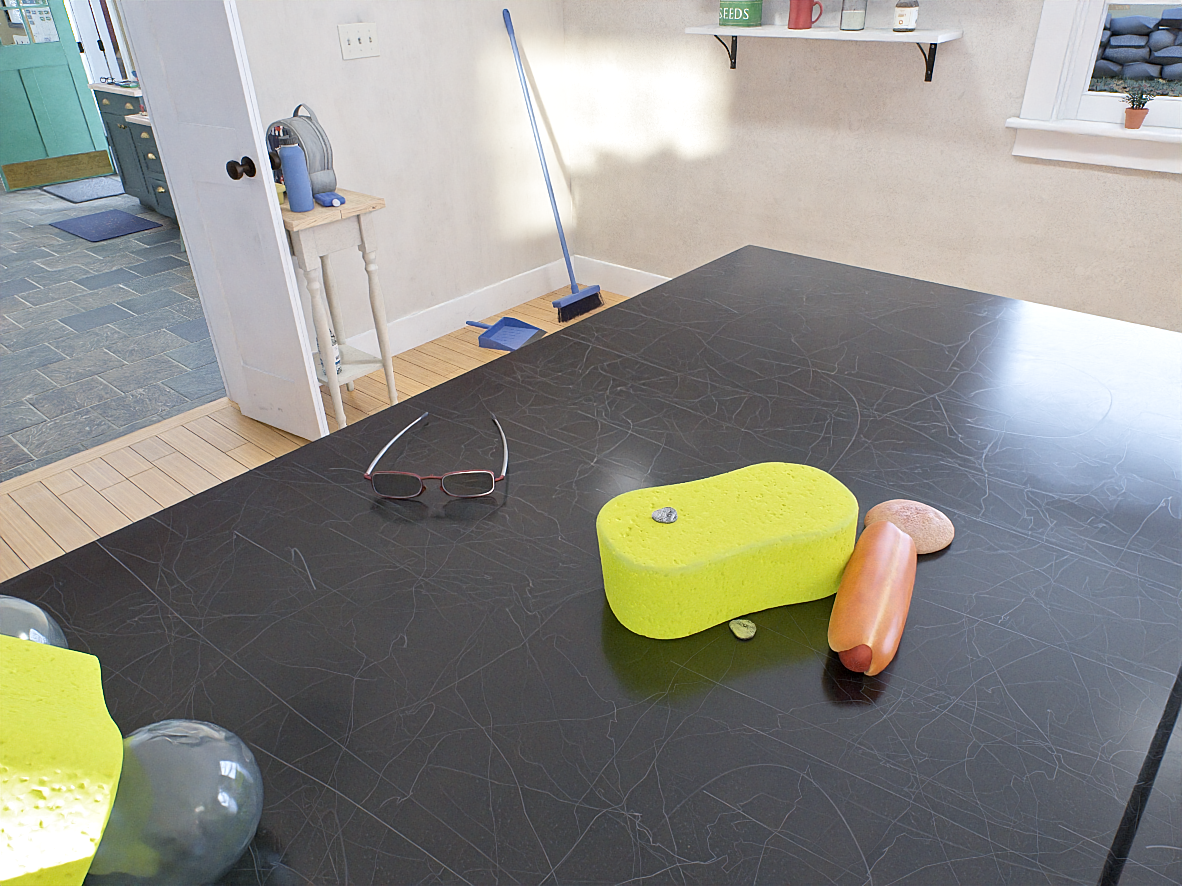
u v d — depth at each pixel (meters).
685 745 0.503
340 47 2.974
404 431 0.848
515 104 3.652
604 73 3.673
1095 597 0.605
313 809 0.473
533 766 0.494
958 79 2.752
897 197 3.039
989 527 0.681
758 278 1.207
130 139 6.099
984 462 0.765
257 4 2.717
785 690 0.538
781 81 3.154
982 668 0.549
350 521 0.715
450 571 0.652
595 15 3.584
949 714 0.518
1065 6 2.469
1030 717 0.514
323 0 2.875
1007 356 0.958
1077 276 2.751
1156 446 0.780
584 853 0.445
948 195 2.919
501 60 3.522
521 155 3.770
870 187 3.091
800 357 0.972
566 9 3.671
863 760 0.490
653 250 3.886
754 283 1.189
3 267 5.368
